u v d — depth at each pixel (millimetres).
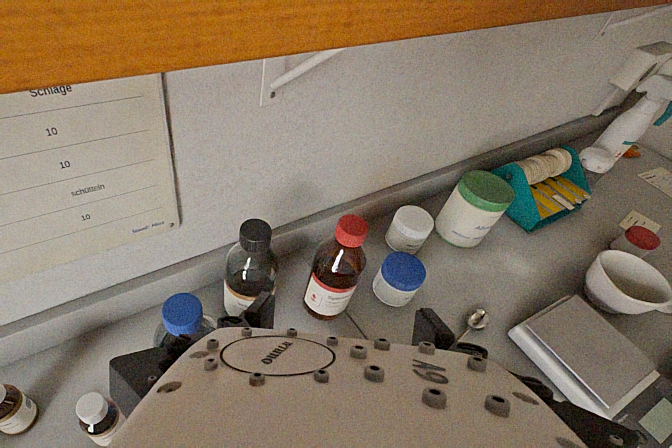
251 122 368
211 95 323
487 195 544
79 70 80
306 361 94
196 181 385
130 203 355
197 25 86
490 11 136
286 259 550
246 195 441
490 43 481
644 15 568
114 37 79
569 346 465
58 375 406
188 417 69
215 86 319
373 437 63
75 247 357
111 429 338
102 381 407
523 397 89
